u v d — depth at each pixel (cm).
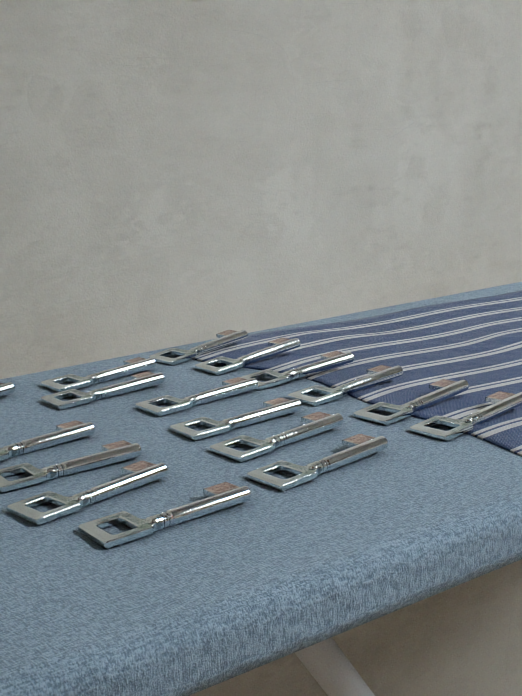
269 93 87.5
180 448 55.3
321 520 45.6
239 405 62.5
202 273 86.4
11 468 51.9
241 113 86.2
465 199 103.1
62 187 78.0
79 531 45.2
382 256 97.9
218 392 63.2
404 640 108.0
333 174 92.9
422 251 100.8
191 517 45.7
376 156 95.5
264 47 86.5
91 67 77.8
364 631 104.3
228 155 86.1
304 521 45.6
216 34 83.7
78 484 50.6
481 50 101.2
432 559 44.0
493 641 116.7
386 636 106.3
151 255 83.3
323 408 61.5
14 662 34.9
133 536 43.8
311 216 92.2
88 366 72.3
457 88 100.1
